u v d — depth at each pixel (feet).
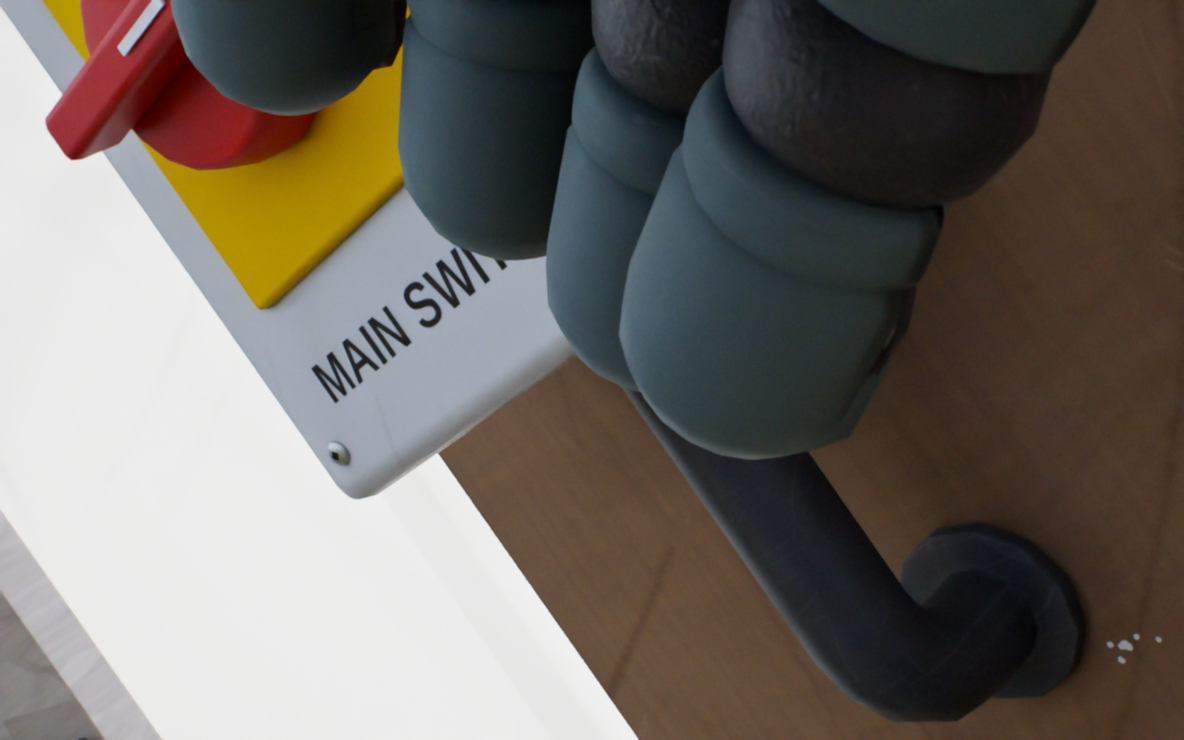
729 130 0.227
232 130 1.093
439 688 3.845
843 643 1.212
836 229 0.222
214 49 0.360
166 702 4.572
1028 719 1.370
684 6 0.270
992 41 0.199
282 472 3.853
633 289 0.252
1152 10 1.081
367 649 3.943
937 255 1.244
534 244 0.353
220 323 3.761
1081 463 1.246
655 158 0.284
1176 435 1.193
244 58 0.358
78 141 1.114
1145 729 1.309
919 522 1.353
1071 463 1.251
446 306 1.139
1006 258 1.213
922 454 1.324
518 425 1.572
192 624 4.336
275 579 4.042
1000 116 0.213
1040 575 1.282
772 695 1.526
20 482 4.541
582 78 0.295
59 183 3.895
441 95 0.337
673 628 1.564
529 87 0.331
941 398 1.293
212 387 3.874
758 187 0.224
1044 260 1.196
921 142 0.211
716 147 0.228
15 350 4.289
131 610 4.481
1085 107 1.133
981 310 1.242
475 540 3.563
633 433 1.493
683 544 1.513
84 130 1.104
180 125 1.121
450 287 1.128
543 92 0.332
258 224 1.200
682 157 0.242
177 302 3.820
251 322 1.266
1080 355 1.210
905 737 1.455
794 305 0.231
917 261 0.228
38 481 4.485
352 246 1.169
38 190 3.956
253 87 0.364
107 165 3.774
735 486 1.211
